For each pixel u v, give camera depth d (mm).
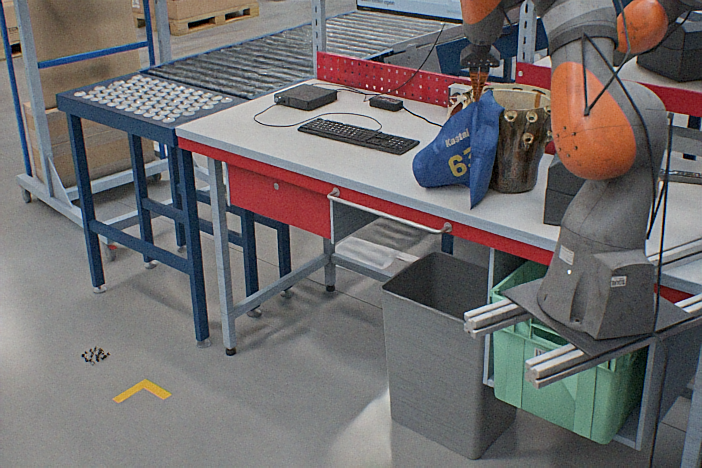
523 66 2903
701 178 2445
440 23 4505
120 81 3627
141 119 3175
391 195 2471
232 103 3331
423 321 2729
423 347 2772
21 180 4775
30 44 4210
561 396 2260
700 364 2078
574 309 1702
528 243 2212
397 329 2823
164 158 5039
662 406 2315
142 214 3983
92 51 4559
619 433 2272
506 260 2417
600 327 1638
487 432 2815
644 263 1599
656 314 1642
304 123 3048
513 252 2259
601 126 1533
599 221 1642
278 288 3545
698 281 1952
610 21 1588
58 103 3515
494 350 2362
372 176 2577
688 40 2610
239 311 3383
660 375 2218
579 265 1673
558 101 1588
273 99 3324
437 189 2474
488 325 1770
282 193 2831
